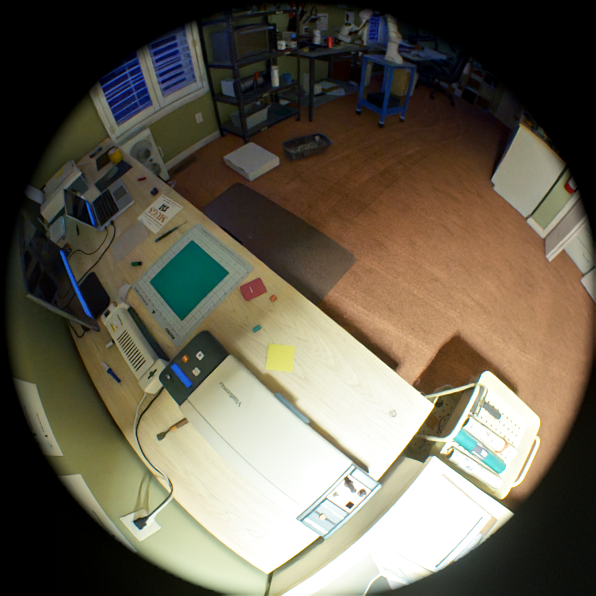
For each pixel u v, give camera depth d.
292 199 1.965
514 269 1.741
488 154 2.443
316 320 0.803
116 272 0.882
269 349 0.766
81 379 0.671
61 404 0.468
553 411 1.241
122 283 0.861
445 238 1.836
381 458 0.639
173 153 2.117
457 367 1.451
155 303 0.827
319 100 2.332
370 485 0.490
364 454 0.646
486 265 1.747
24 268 0.397
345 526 0.531
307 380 0.734
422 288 1.666
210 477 0.615
